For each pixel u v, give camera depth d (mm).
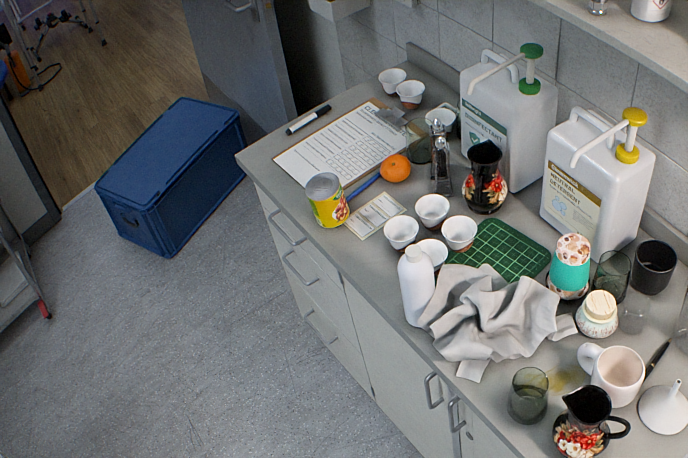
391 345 1580
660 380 1297
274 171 1555
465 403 1308
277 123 2334
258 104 2374
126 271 2552
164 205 2392
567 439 1164
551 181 1343
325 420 2250
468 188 1429
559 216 1401
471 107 1388
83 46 3537
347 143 1589
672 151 1259
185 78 3172
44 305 2369
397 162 1494
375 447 2208
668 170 1304
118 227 2589
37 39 3736
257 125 2540
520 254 1428
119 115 3065
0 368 2344
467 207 1491
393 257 1427
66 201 2776
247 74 2262
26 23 3934
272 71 2049
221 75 2527
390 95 1666
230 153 2620
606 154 1223
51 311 2471
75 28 3713
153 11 3644
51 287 2531
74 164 2904
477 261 1420
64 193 2805
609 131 1105
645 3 857
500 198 1438
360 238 1451
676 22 895
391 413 2049
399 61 1827
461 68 1624
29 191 2448
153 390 2299
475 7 1410
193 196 2533
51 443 2193
